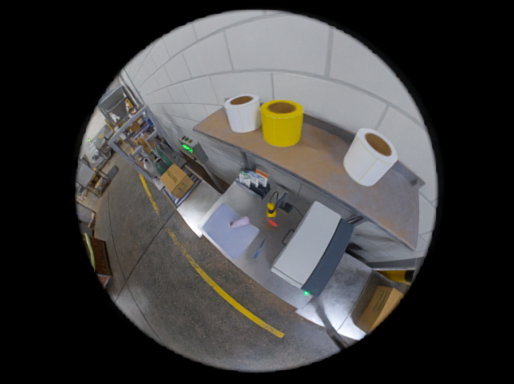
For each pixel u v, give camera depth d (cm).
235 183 106.3
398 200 23.4
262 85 42.1
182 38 30.7
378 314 36.4
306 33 16.9
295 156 35.1
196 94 70.1
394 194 24.5
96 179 256.0
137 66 69.5
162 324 103.3
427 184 20.1
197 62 44.2
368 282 62.5
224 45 31.0
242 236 84.2
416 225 18.4
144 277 146.4
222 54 35.5
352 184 28.5
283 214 88.4
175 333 97.2
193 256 163.7
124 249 175.4
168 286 140.2
